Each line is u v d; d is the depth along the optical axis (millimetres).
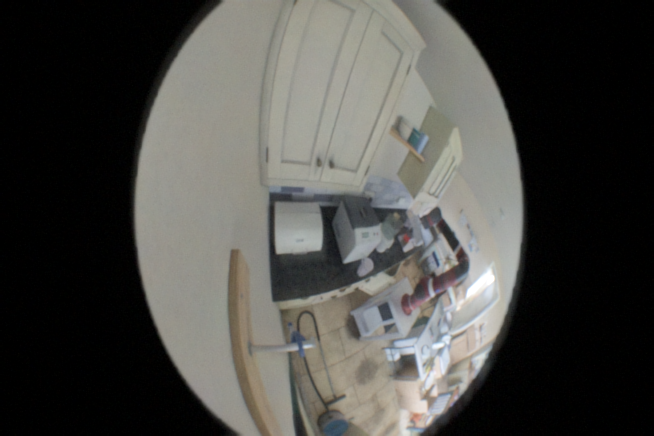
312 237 881
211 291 73
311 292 761
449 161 768
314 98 324
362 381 905
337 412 508
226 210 139
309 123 377
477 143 314
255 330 196
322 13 126
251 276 263
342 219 972
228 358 55
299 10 103
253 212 341
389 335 869
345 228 928
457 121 465
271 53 180
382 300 1002
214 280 84
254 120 247
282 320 1212
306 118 362
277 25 121
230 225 154
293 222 830
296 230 829
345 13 130
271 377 175
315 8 109
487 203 576
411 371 750
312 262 893
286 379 385
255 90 191
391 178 1213
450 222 2051
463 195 1636
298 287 751
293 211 865
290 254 866
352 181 609
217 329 60
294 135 389
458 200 1799
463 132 472
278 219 792
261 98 266
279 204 854
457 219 1833
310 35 178
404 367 952
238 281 130
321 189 1030
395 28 143
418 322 1385
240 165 194
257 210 411
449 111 491
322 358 1062
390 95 348
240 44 54
